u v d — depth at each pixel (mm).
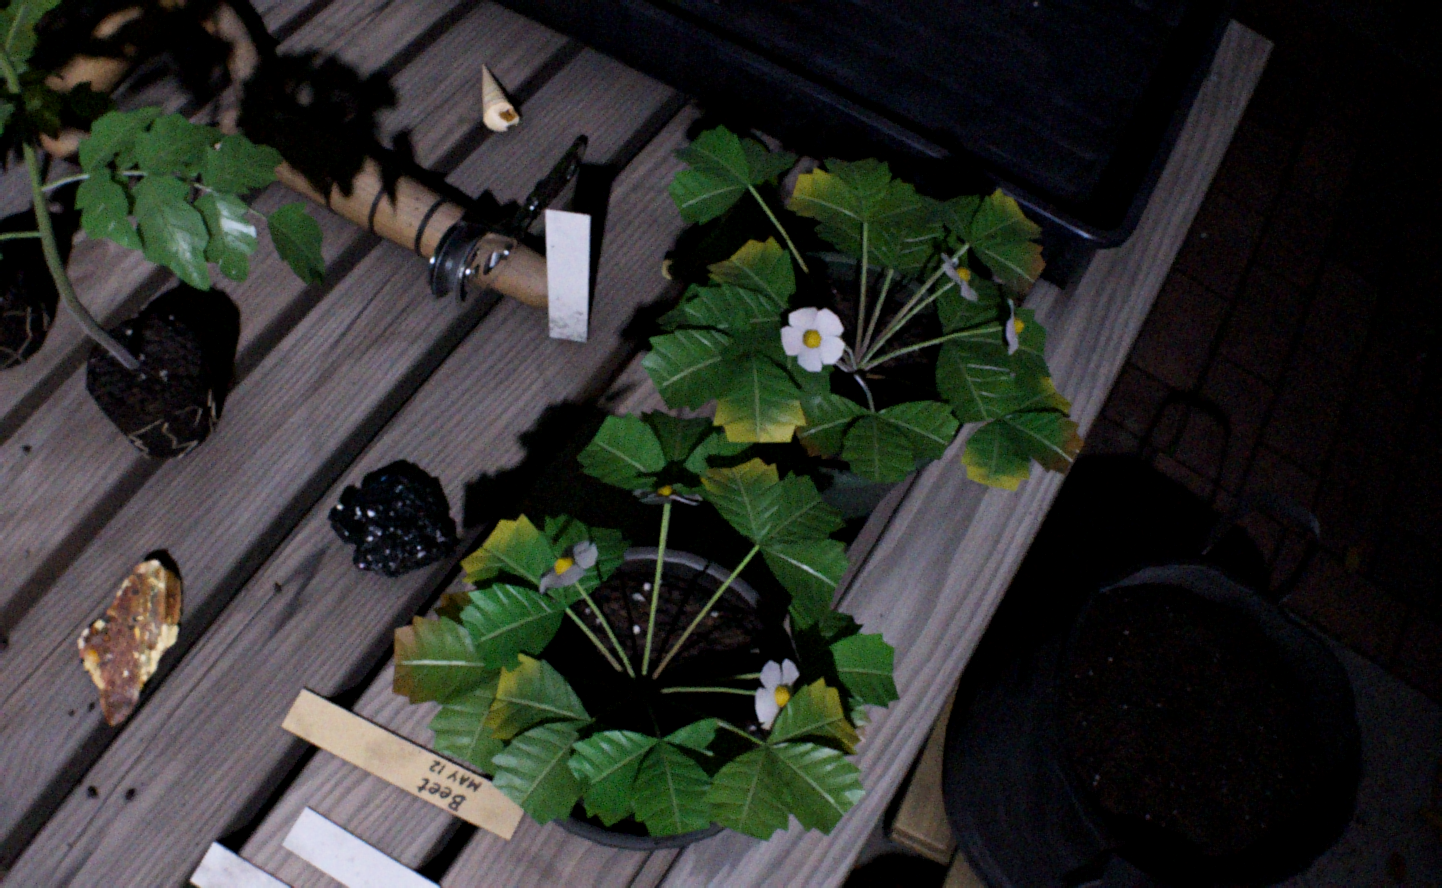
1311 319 1677
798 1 671
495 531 387
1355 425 1588
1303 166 1839
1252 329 1652
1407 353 1677
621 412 532
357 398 519
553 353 543
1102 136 657
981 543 523
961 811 1086
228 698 448
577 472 515
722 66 594
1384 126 1927
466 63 625
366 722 449
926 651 495
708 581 412
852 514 487
